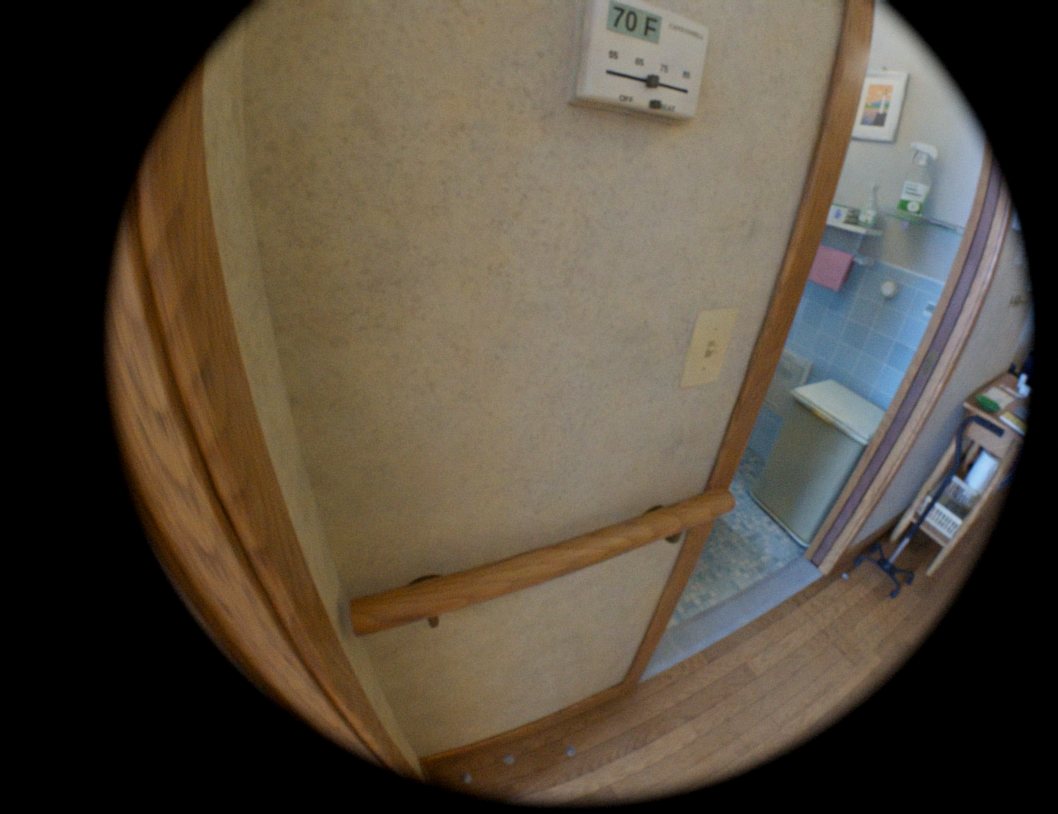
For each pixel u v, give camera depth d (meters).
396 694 0.612
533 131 0.326
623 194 0.387
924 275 1.374
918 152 1.326
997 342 1.348
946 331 1.072
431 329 0.364
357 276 0.318
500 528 0.523
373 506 0.422
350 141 0.274
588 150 0.353
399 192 0.304
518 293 0.386
